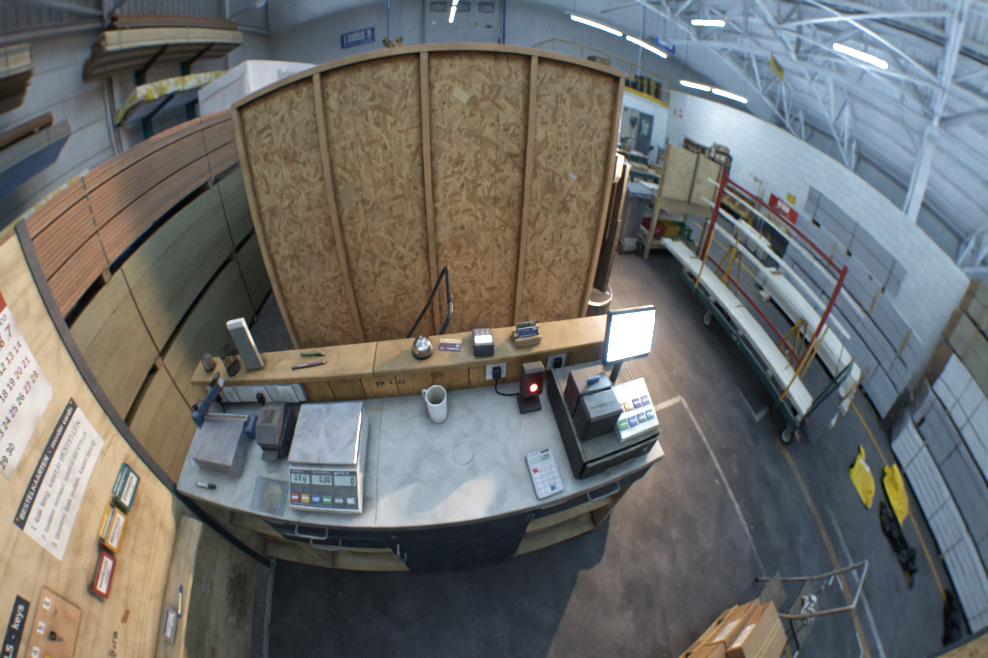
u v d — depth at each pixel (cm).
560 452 93.6
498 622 113.0
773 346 203.2
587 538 144.5
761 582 85.5
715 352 255.4
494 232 196.2
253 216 144.2
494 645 103.8
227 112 179.9
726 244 516.8
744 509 129.9
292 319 198.7
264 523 94.9
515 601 121.3
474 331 108.5
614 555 134.2
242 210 240.8
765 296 338.3
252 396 92.5
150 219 97.6
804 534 88.3
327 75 119.4
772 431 169.9
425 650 99.8
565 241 209.4
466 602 120.8
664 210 607.9
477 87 143.2
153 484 44.6
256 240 277.6
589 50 974.7
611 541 140.9
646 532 140.6
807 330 253.8
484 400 109.5
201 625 41.6
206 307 181.9
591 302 271.3
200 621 42.2
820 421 132.9
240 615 69.7
